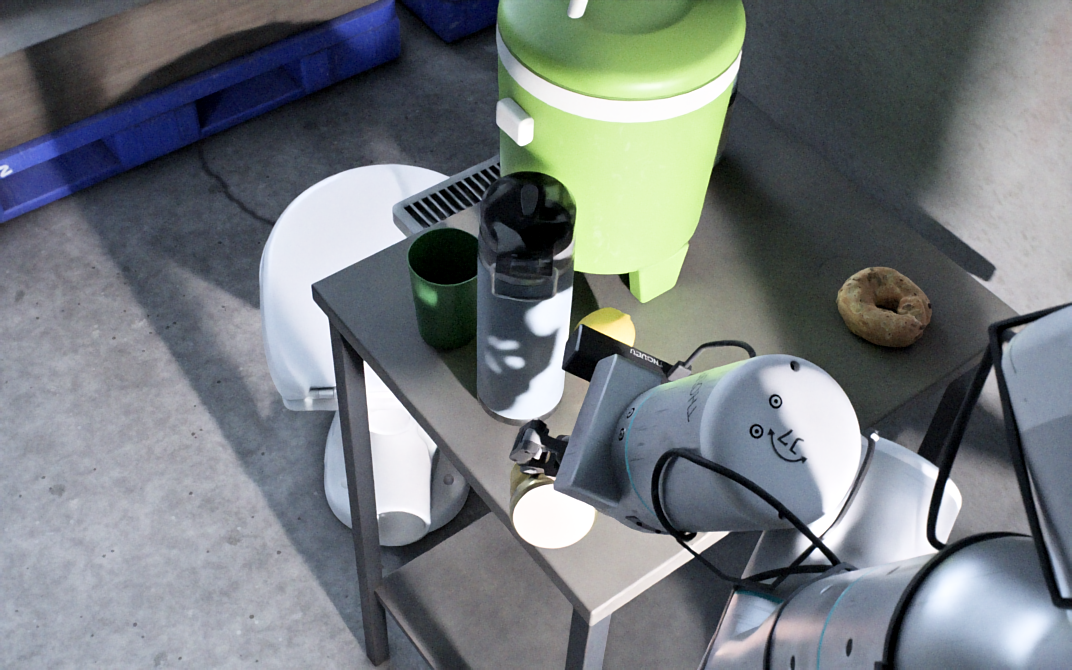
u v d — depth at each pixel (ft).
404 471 6.180
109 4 7.704
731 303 4.394
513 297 3.540
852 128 4.929
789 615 2.187
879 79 4.704
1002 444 5.038
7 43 7.436
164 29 7.927
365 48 8.967
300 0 8.437
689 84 3.660
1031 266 4.518
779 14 4.973
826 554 2.321
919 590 1.719
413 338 4.236
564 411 4.077
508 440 3.997
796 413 2.441
